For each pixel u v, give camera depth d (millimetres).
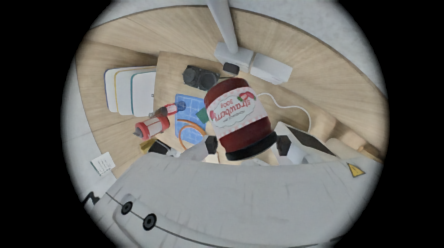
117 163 723
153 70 670
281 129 335
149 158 64
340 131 326
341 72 76
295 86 258
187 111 492
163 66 437
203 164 57
